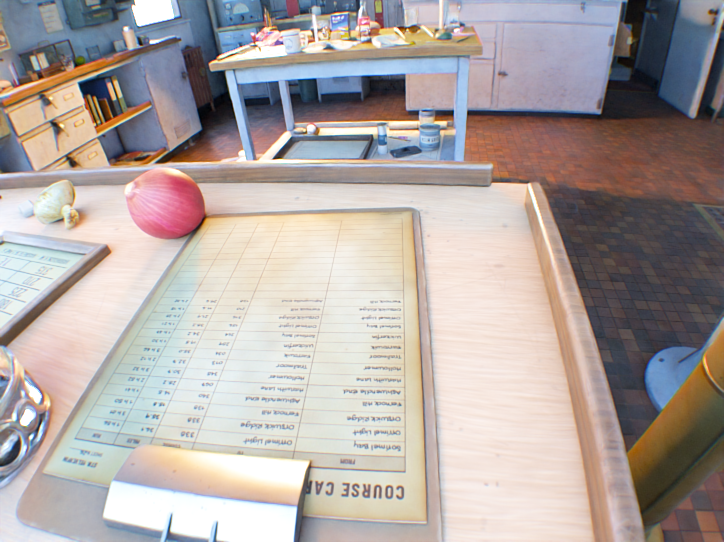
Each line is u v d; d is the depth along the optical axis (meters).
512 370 0.234
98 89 2.547
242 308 0.296
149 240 0.400
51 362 0.272
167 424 0.220
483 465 0.190
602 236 1.814
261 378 0.242
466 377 0.234
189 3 3.794
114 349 0.274
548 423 0.204
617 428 0.170
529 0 2.698
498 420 0.209
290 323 0.279
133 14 3.069
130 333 0.284
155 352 0.267
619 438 0.166
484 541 0.162
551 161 2.519
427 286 0.303
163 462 0.193
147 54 2.740
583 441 0.184
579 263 1.673
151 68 2.781
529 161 2.541
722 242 1.684
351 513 0.174
